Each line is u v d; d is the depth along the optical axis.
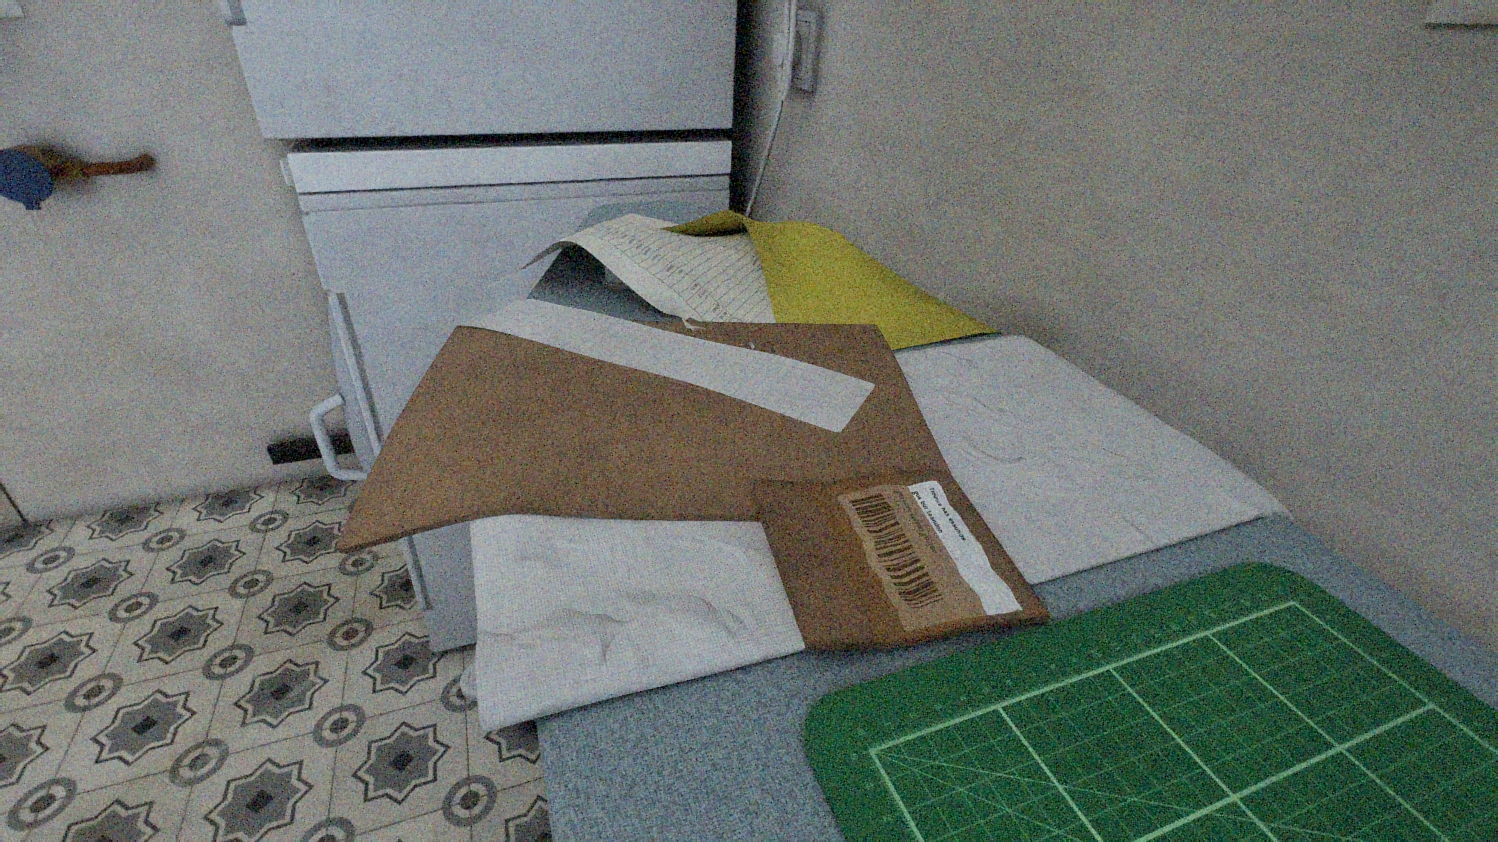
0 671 1.208
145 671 1.220
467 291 0.938
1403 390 0.329
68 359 1.385
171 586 1.386
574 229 0.945
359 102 0.785
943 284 0.646
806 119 0.850
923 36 0.619
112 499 1.558
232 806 1.033
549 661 0.234
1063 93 0.487
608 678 0.234
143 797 1.038
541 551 0.285
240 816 1.022
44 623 1.297
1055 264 0.517
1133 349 0.465
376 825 1.019
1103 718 0.232
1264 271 0.380
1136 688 0.243
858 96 0.733
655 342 0.453
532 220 0.919
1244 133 0.378
